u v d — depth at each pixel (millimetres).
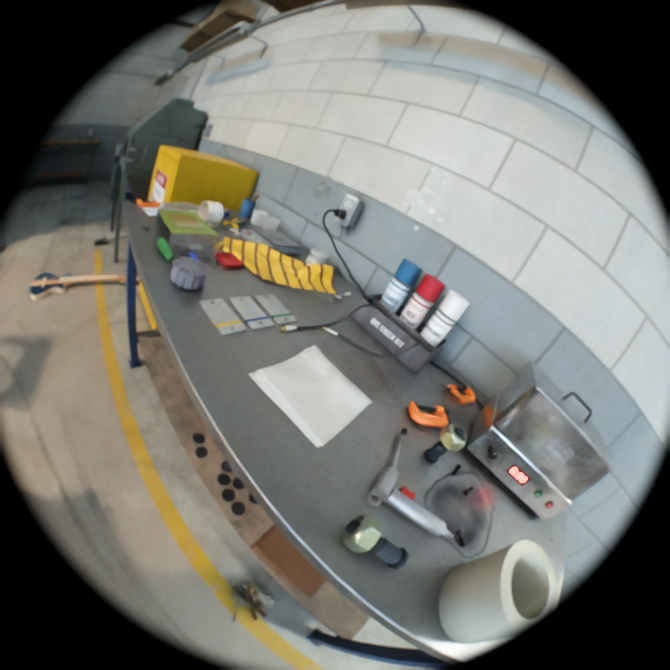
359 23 641
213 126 1499
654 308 330
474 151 593
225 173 1076
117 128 2830
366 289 931
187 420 919
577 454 302
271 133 1109
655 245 293
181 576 560
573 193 443
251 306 546
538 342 591
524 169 516
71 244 1612
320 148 940
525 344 617
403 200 777
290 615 591
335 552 227
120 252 1911
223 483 787
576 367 521
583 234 454
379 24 594
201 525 770
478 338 707
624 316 407
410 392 552
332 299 771
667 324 298
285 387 400
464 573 207
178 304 447
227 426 307
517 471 380
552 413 336
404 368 626
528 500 364
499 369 676
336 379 458
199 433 900
